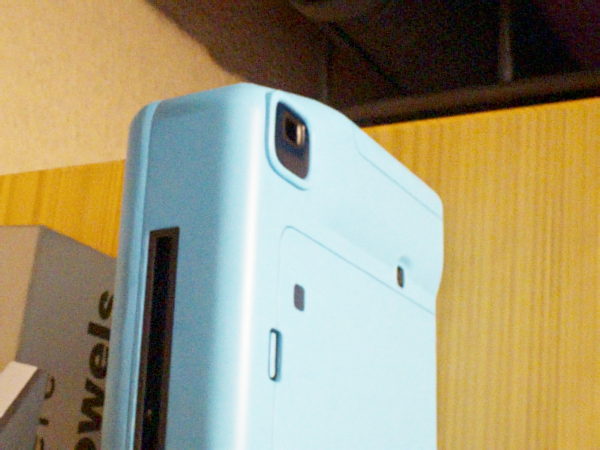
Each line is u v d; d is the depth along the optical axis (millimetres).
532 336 347
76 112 739
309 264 290
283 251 279
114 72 777
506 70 830
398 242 334
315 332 288
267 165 278
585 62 863
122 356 275
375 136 400
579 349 338
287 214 284
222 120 279
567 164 357
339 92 1069
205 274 268
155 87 817
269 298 271
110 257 390
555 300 347
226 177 274
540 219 357
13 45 693
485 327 357
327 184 302
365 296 317
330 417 290
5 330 357
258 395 261
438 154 384
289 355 275
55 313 365
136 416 267
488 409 348
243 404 257
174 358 266
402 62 865
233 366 259
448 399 356
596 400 331
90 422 378
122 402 271
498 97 813
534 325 348
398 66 873
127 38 793
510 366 348
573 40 825
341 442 293
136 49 801
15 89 692
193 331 265
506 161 369
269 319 269
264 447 260
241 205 271
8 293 361
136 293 278
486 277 361
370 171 321
